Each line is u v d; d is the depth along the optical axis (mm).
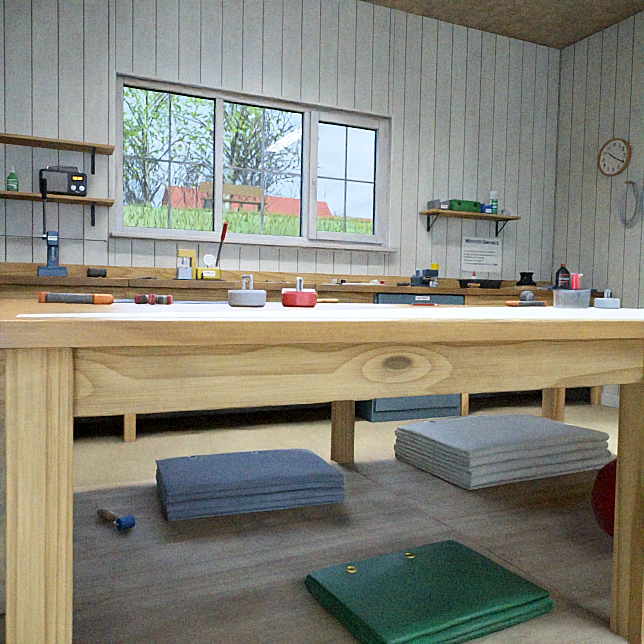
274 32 4179
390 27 4550
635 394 1137
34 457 688
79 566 1415
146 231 3937
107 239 3800
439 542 1481
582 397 5009
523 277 4716
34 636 698
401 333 810
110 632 1144
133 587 1319
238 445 3302
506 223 5091
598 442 2302
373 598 1199
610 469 1577
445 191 4824
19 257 3602
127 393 746
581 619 1225
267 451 2111
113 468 2831
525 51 5083
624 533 1159
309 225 4382
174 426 3738
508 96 5034
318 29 4312
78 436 3436
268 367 820
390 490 2011
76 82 3684
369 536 1624
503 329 881
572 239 5115
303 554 1503
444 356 938
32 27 3573
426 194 4752
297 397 840
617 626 1174
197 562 1447
